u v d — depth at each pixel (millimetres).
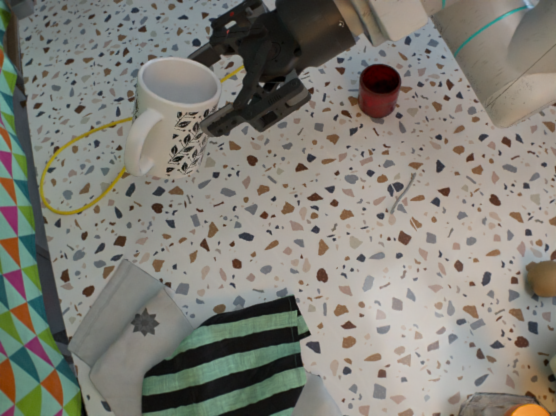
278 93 396
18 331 495
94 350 569
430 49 723
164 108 405
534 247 585
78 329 581
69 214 646
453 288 573
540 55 389
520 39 399
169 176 469
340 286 584
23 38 808
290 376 517
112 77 745
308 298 581
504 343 541
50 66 770
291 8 386
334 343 557
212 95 457
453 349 544
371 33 386
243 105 410
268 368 535
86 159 685
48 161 683
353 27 397
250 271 599
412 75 704
